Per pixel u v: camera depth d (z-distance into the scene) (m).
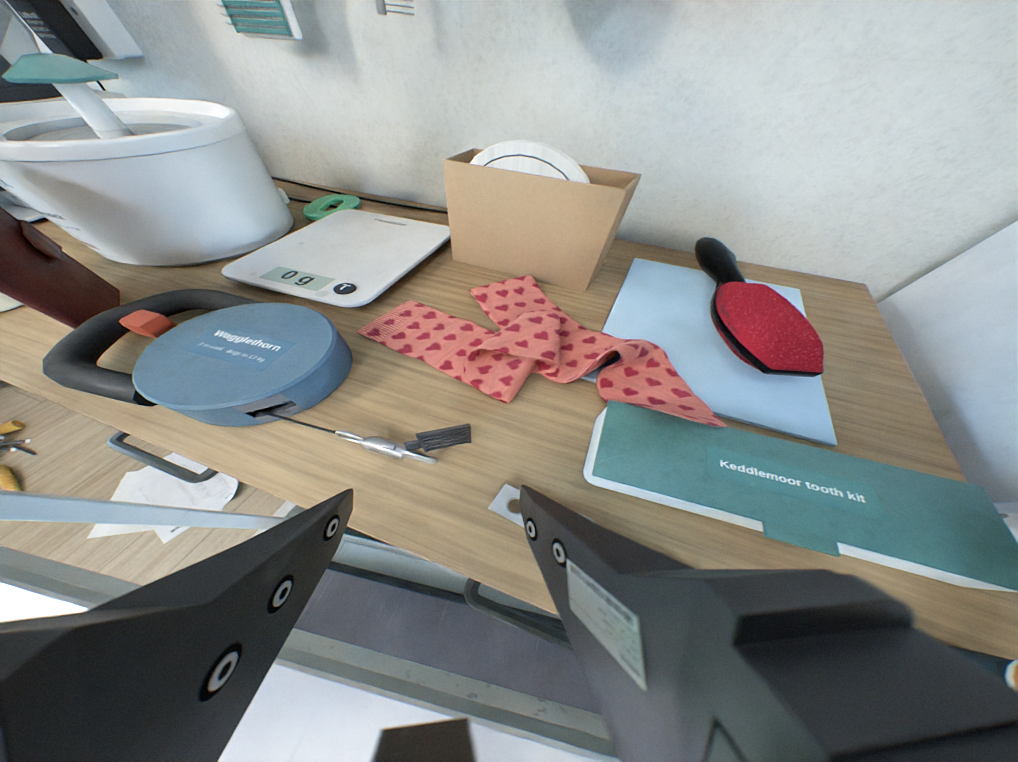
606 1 0.242
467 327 0.259
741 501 0.153
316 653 0.137
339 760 0.106
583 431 0.203
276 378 0.183
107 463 0.932
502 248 0.299
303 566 0.076
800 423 0.208
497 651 0.517
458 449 0.191
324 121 0.400
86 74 0.232
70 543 0.793
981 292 0.259
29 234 0.213
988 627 0.142
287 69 0.362
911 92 0.231
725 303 0.257
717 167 0.306
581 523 0.084
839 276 0.353
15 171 0.222
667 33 0.246
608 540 0.075
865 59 0.225
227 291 0.288
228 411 0.175
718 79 0.257
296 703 0.114
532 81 0.298
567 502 0.173
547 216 0.254
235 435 0.192
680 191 0.334
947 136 0.243
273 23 0.289
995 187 0.257
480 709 0.120
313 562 0.081
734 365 0.241
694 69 0.257
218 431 0.194
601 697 0.065
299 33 0.295
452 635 0.528
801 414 0.213
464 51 0.296
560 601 0.082
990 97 0.221
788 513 0.150
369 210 0.416
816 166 0.282
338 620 0.536
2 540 0.792
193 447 0.186
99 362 0.227
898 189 0.277
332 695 0.116
